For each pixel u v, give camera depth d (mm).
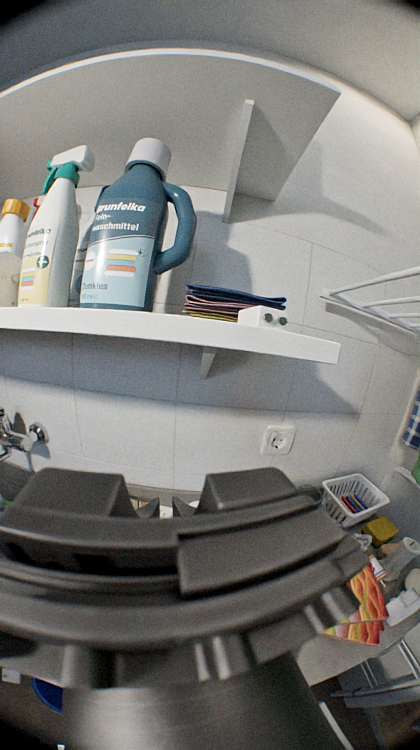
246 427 415
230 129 150
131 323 110
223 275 338
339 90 64
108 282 164
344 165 288
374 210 324
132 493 414
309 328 379
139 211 151
